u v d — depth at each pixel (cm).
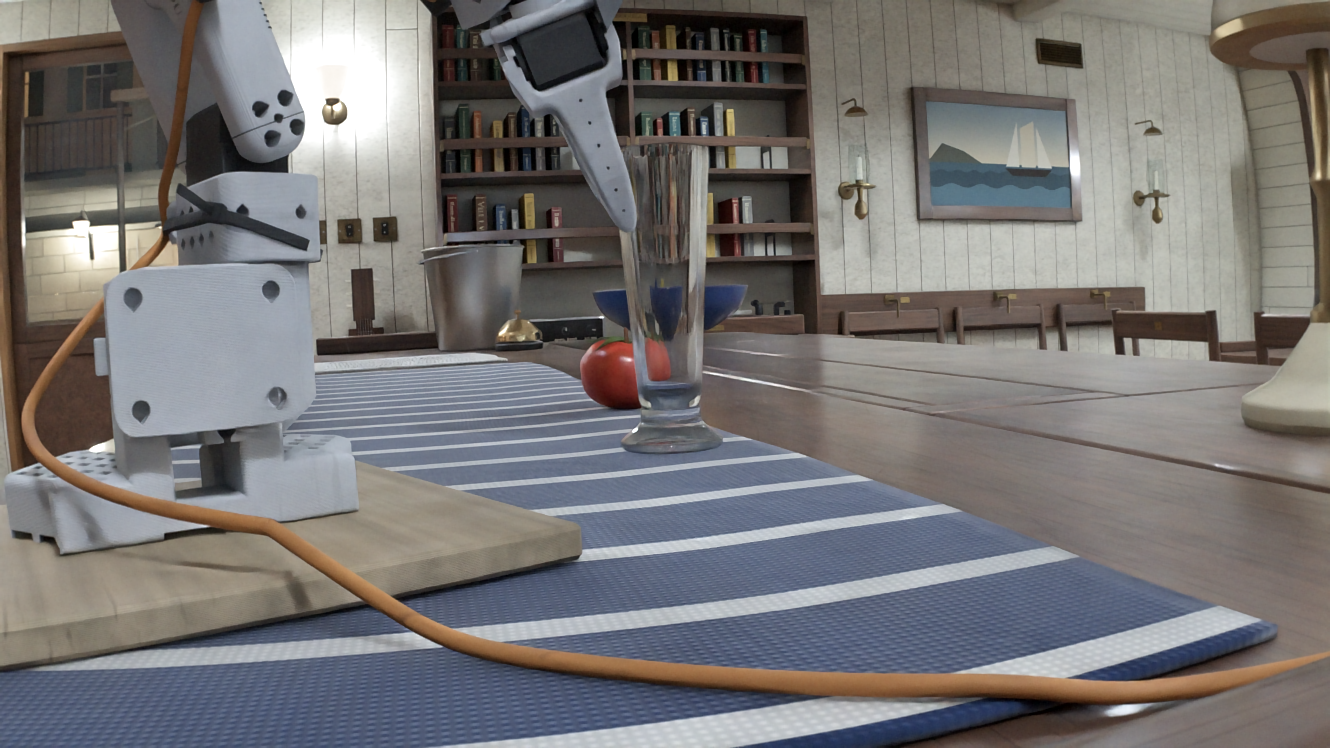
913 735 14.2
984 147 375.4
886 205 368.2
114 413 22.1
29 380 298.1
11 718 14.3
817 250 338.6
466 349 177.3
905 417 53.7
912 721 14.4
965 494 32.4
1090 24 387.3
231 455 26.0
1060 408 54.3
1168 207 404.9
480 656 17.5
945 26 369.1
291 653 18.5
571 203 336.1
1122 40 392.4
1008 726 14.5
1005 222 382.6
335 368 130.3
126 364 22.2
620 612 20.9
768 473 36.6
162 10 28.3
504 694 16.2
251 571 20.8
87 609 17.7
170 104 30.3
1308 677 7.1
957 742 14.2
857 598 20.9
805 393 69.9
